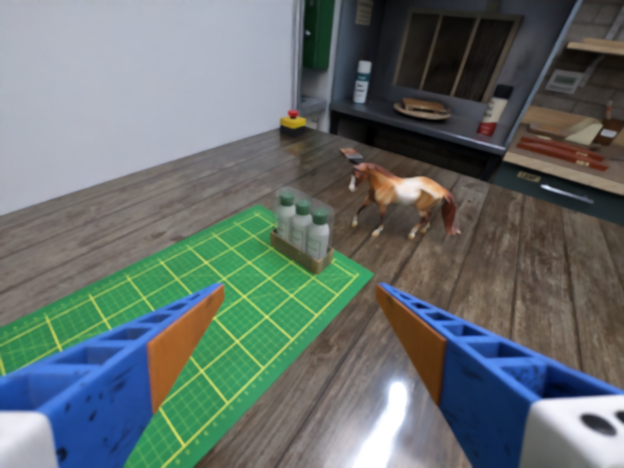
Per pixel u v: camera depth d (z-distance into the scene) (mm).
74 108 517
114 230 484
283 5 814
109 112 567
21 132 469
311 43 1169
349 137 1760
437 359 79
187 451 245
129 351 65
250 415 275
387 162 842
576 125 1265
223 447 252
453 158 1727
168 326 83
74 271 402
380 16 1420
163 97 645
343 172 757
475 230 580
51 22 443
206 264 433
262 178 689
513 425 51
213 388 290
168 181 639
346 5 1168
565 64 1233
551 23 1090
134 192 590
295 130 941
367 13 1315
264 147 857
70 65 486
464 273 470
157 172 671
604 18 1098
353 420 279
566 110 1304
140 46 563
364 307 395
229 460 244
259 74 850
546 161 958
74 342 315
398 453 259
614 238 601
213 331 342
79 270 405
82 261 420
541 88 1323
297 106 1022
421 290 430
